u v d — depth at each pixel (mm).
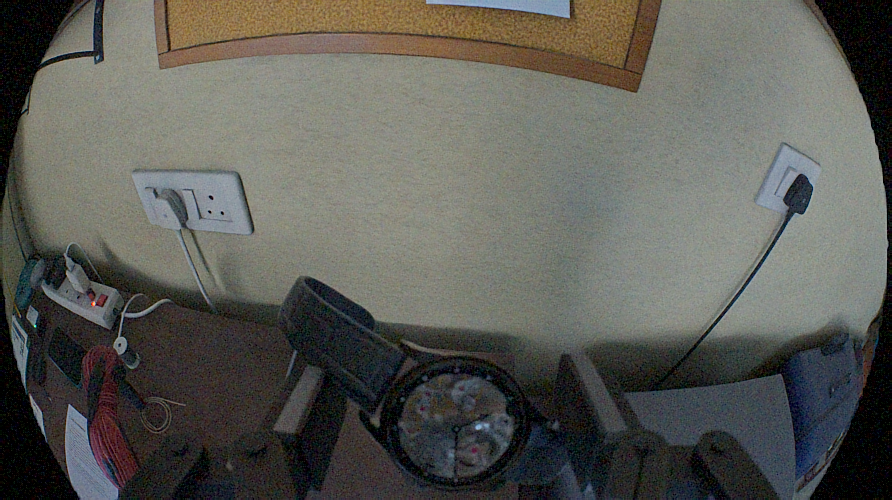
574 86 294
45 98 254
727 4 209
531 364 601
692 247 408
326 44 267
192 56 264
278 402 88
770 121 278
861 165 255
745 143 303
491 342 559
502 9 247
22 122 248
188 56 264
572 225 399
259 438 67
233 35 259
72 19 177
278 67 293
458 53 271
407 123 330
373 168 365
